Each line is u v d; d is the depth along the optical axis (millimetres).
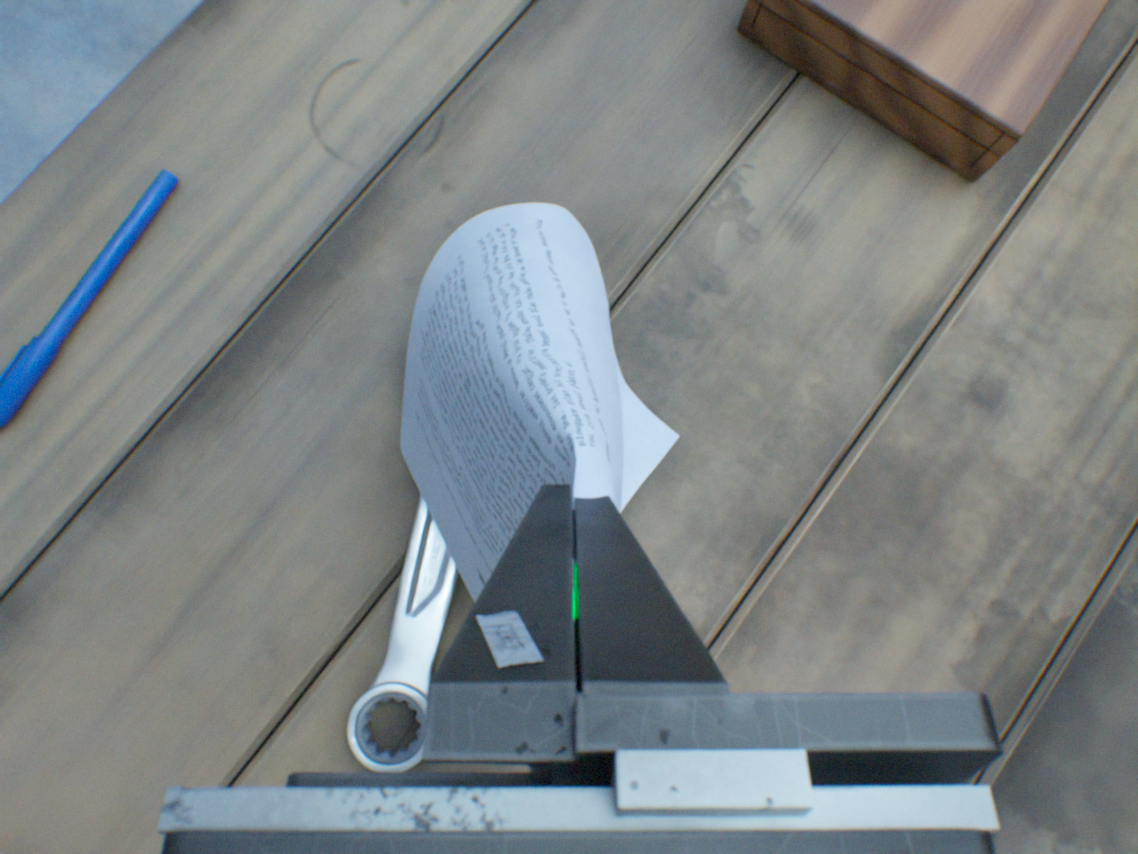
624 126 472
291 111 464
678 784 106
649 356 449
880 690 425
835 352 455
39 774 399
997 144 442
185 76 465
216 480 427
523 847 106
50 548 419
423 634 405
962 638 431
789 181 471
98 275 433
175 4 1435
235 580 419
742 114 477
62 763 400
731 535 435
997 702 426
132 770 401
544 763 113
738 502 438
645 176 467
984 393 455
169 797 109
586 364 257
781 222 466
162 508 423
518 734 114
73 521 422
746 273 460
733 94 479
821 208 469
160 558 419
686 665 123
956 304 465
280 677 412
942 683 427
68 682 407
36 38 1412
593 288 332
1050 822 417
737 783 106
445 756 112
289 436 433
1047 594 437
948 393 454
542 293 292
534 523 182
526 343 262
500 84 473
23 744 401
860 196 471
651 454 435
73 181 451
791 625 428
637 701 112
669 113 475
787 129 477
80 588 415
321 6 476
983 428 451
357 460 432
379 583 422
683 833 107
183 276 445
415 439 403
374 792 110
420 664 402
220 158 457
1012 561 439
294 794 110
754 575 433
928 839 107
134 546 419
